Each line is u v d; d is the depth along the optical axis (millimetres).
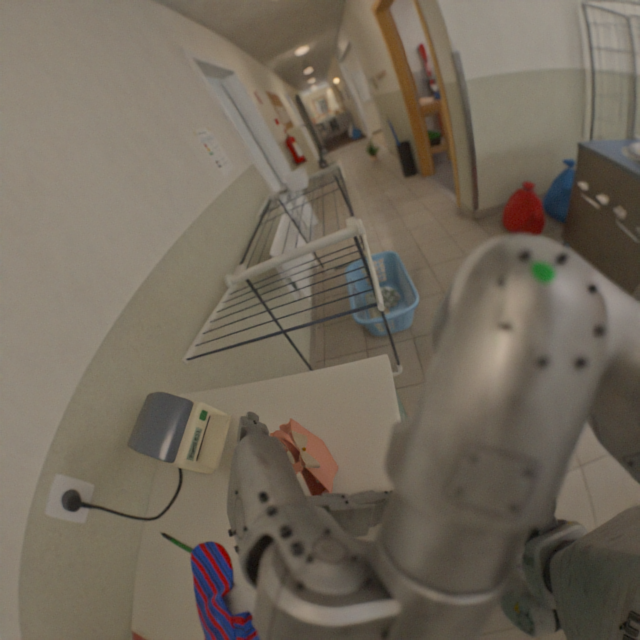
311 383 425
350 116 6580
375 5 1165
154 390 520
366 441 317
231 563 257
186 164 831
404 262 1824
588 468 552
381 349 1426
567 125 1004
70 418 313
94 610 153
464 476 51
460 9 631
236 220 1128
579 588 65
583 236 923
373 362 397
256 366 974
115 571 243
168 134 743
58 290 346
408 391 1185
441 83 1183
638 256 549
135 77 563
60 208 356
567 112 930
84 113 389
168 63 753
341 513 128
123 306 496
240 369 873
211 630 172
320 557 69
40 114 264
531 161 1307
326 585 57
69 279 373
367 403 355
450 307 75
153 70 656
